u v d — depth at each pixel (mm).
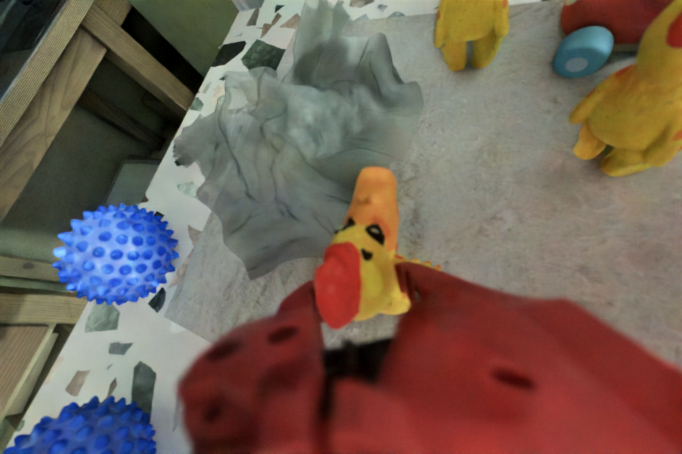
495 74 245
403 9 306
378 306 117
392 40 297
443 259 212
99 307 321
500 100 236
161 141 1564
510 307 55
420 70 273
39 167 1232
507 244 200
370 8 324
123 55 838
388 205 125
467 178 224
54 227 1305
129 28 1424
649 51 115
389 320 211
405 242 225
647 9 188
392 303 147
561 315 50
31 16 737
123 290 244
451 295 54
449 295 54
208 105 371
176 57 1384
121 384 276
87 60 784
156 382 264
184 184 338
